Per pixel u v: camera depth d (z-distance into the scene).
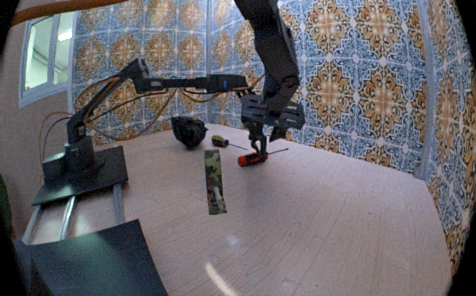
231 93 1.045
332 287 0.145
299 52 0.659
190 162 0.556
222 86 0.463
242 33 0.899
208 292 0.163
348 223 0.245
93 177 0.339
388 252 0.148
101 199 0.303
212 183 0.371
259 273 0.190
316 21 0.564
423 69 0.239
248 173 0.478
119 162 0.455
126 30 0.737
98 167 0.388
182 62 1.047
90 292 0.086
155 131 0.986
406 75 0.311
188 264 0.200
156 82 0.397
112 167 0.415
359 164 0.476
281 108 0.303
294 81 0.249
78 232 0.183
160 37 0.905
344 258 0.180
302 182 0.413
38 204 0.145
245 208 0.330
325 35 0.549
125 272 0.137
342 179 0.401
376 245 0.174
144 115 0.921
